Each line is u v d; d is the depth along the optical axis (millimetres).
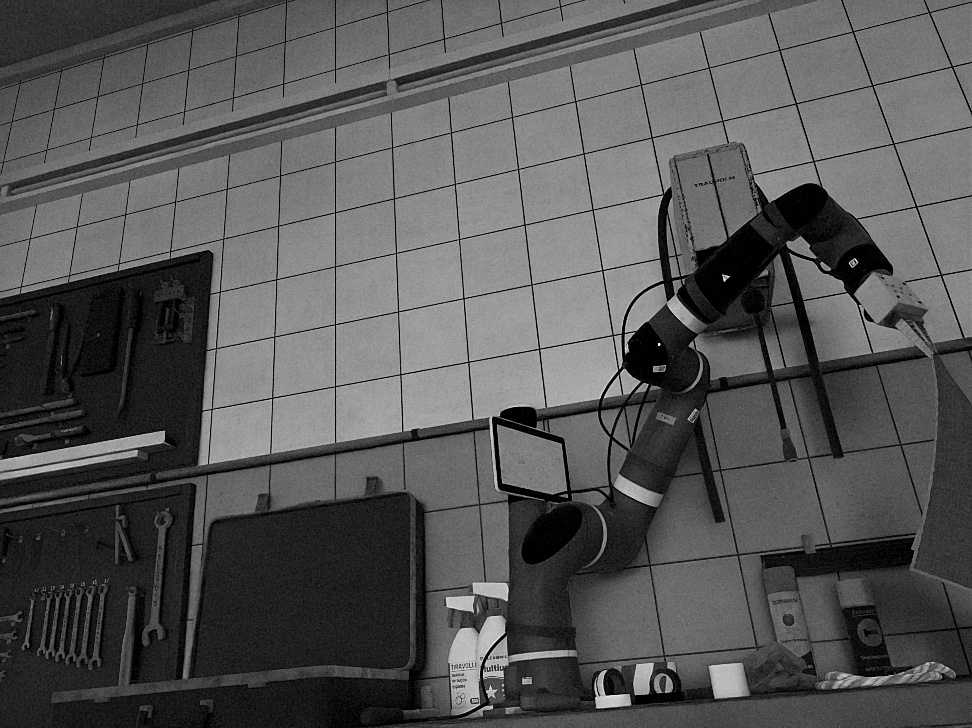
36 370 2579
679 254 2126
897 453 1791
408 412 2168
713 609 1772
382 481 2111
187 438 2299
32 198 2875
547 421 2048
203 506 2232
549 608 1516
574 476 1974
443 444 2104
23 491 2390
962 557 1169
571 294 2169
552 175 2335
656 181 2231
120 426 2399
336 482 2147
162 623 2111
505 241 2293
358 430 2189
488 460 2052
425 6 2749
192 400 2345
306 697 1365
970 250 1918
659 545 1856
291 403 2282
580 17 2455
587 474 1967
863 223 2018
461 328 2223
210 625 1970
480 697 1641
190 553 2180
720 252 1489
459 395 2145
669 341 1532
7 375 2605
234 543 2067
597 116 2371
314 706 1356
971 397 1793
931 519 1199
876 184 2048
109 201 2811
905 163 2048
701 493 1875
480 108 2507
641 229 2186
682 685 1731
